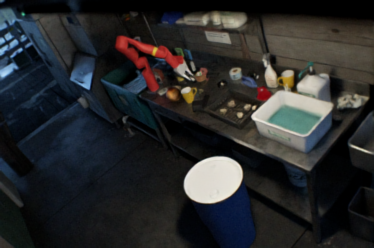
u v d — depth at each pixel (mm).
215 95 2461
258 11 213
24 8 781
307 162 1632
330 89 2016
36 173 4185
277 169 2450
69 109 5424
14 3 571
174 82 2878
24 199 3811
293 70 2186
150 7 314
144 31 3794
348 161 2250
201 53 2958
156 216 2855
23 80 8004
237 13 236
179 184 3069
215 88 2541
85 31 3615
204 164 2149
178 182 3096
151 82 2796
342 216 2195
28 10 767
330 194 2100
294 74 2203
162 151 3569
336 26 1814
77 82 4190
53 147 4574
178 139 3217
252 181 2451
